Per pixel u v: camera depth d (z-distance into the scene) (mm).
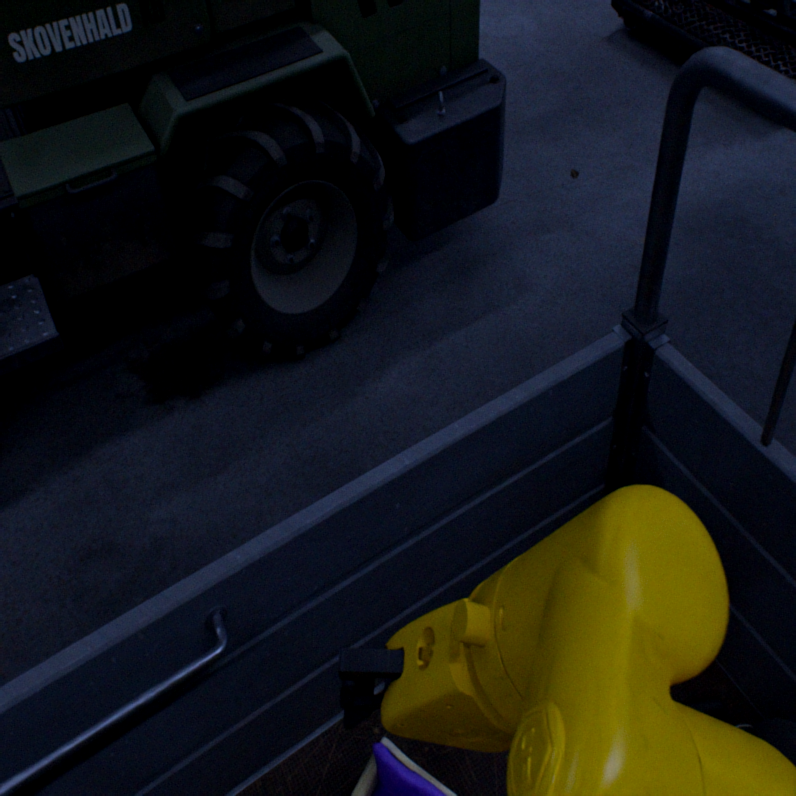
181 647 917
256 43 2152
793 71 3274
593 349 1079
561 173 2985
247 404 2363
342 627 1058
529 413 1051
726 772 354
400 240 2806
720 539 1077
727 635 1128
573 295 2564
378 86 2383
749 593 1061
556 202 2877
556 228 2785
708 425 1029
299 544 939
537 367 2377
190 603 891
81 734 846
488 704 478
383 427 2271
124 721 930
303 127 2118
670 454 1116
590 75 3401
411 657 519
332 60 2103
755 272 2568
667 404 1086
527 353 2417
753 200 2793
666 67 3386
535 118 3232
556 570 408
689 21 3271
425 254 2748
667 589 376
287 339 2376
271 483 2174
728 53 851
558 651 374
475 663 471
